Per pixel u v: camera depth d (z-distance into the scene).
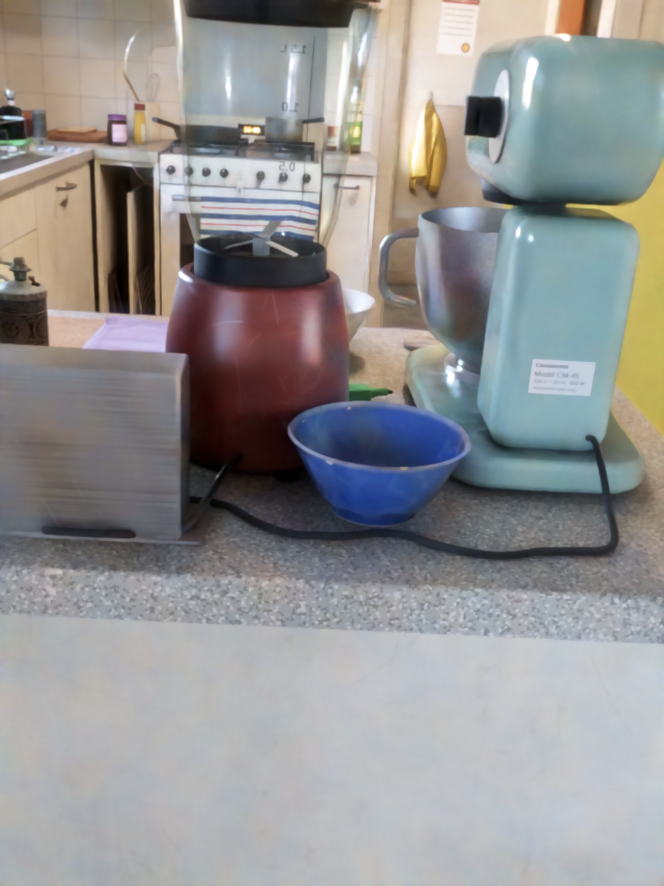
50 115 3.895
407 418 0.756
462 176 5.560
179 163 3.398
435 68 5.330
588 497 0.765
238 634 0.664
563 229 0.693
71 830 0.732
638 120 0.648
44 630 0.661
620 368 2.094
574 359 0.727
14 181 2.509
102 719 0.691
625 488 0.752
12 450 0.623
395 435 0.757
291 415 0.734
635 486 0.760
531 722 0.696
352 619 0.623
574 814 0.731
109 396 0.609
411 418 0.755
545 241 0.693
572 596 0.619
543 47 0.653
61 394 0.608
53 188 2.955
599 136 0.653
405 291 5.645
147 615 0.620
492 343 0.764
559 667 0.678
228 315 0.709
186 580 0.611
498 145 0.725
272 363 0.715
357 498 0.664
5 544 0.634
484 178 0.829
